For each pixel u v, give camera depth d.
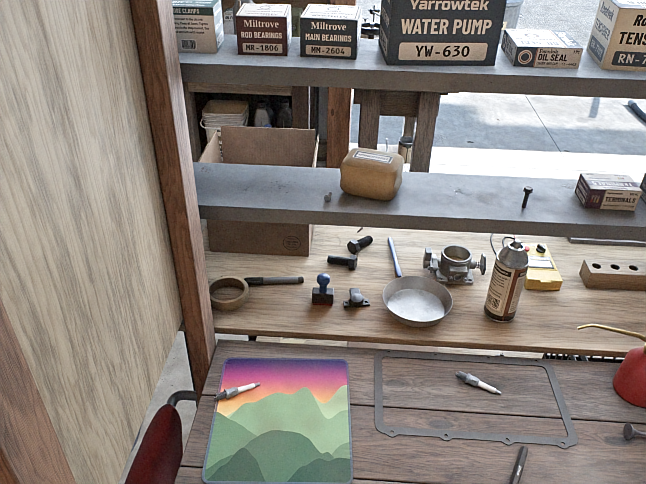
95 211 0.678
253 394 1.071
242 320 1.212
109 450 0.756
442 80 0.866
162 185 0.903
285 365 1.132
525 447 0.973
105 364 0.729
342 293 1.289
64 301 0.614
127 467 1.889
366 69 0.865
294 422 1.020
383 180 1.012
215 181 1.099
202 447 0.979
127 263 0.785
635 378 1.044
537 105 4.604
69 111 0.604
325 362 1.140
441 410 1.052
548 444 0.992
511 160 3.786
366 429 1.013
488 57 0.879
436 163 3.735
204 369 1.145
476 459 0.967
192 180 0.949
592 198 1.024
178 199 0.916
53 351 0.596
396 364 1.142
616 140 4.071
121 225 0.757
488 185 1.101
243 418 1.026
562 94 0.865
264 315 1.226
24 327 0.540
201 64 0.878
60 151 0.590
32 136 0.537
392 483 0.928
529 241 1.471
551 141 4.041
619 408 1.059
